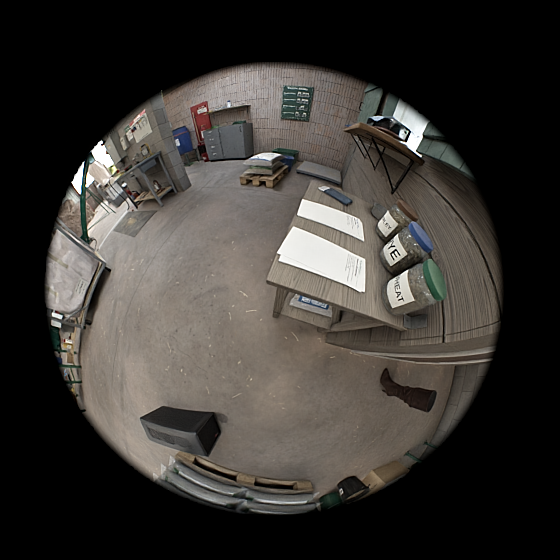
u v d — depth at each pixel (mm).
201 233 1113
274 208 1257
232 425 563
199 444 292
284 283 257
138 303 830
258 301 897
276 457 450
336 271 266
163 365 676
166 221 1211
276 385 700
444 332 118
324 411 622
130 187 1296
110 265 970
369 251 302
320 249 285
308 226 318
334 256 281
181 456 284
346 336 568
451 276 123
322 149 1596
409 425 408
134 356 653
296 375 728
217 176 1643
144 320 783
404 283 185
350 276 264
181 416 452
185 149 1631
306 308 670
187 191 1481
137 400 490
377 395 636
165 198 1461
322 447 482
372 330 397
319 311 666
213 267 980
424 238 159
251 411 621
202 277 946
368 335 409
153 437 230
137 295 856
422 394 283
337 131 1108
